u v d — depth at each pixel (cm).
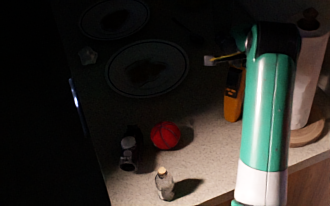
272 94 56.6
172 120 99.2
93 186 193.2
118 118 101.6
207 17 127.9
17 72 259.9
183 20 128.2
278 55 56.9
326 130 92.1
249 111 58.4
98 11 135.0
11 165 207.4
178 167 89.3
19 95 244.3
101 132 98.9
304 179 94.9
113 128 99.4
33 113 232.2
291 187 95.2
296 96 82.2
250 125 57.9
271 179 56.0
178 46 116.0
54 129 221.7
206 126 96.7
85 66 117.3
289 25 58.4
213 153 91.0
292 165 87.0
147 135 96.7
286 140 57.3
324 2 88.8
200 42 118.8
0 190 197.3
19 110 235.1
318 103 98.0
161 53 116.5
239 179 58.7
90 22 131.0
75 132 218.6
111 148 95.1
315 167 92.5
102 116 102.6
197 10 131.2
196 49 117.4
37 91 245.1
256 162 56.6
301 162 87.7
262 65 57.3
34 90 246.0
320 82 101.6
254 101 57.7
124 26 128.5
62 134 218.5
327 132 91.7
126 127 99.2
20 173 203.2
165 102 103.7
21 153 212.3
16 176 202.1
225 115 95.9
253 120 57.5
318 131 89.7
